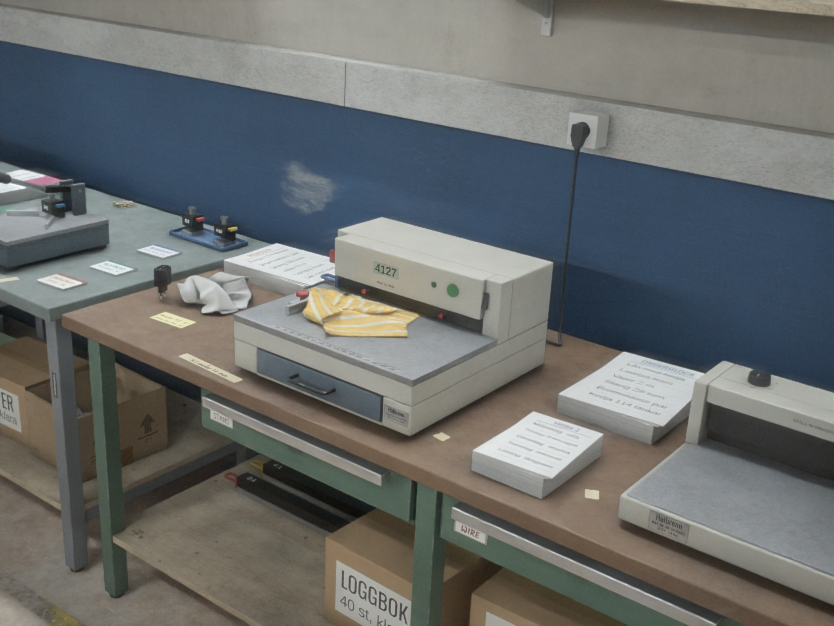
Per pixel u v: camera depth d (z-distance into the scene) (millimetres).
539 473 1809
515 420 2094
